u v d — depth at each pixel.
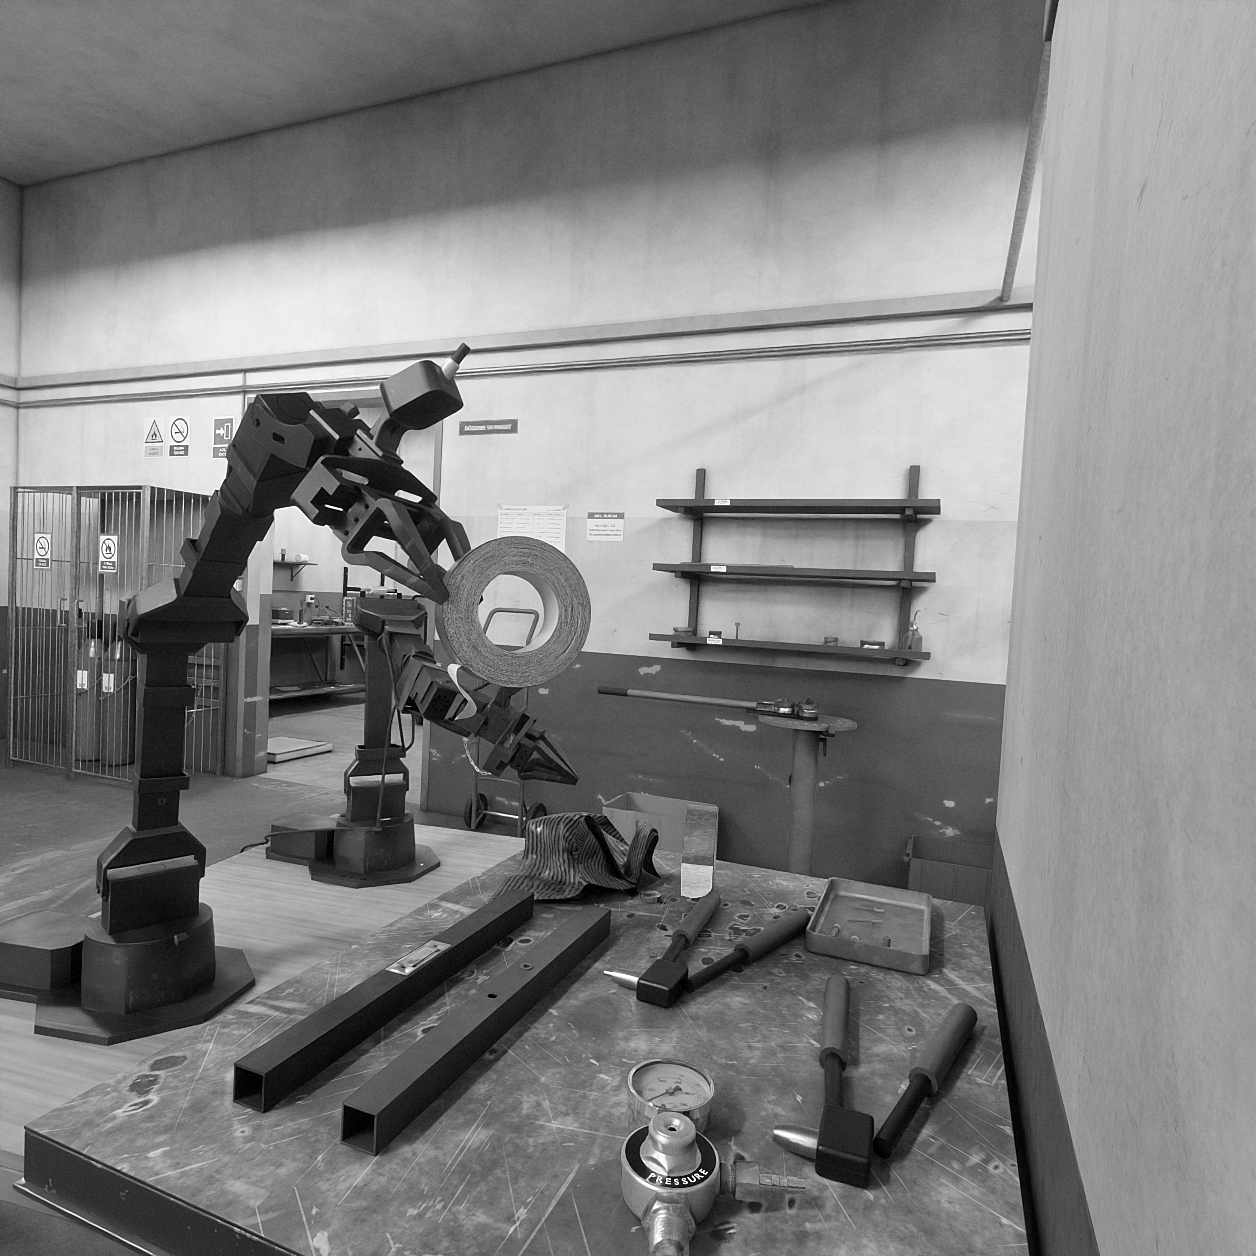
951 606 3.497
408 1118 0.562
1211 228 0.290
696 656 3.943
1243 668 0.231
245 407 5.030
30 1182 0.541
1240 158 0.263
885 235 3.569
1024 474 1.001
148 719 0.840
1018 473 3.387
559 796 4.246
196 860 0.913
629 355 4.044
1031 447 0.932
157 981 0.834
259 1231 0.464
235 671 5.108
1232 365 0.257
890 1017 0.748
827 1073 0.624
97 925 0.860
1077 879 0.464
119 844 0.844
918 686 3.555
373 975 0.717
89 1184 0.518
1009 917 0.821
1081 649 0.503
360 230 4.664
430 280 4.487
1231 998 0.223
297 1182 0.504
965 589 3.475
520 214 4.263
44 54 4.296
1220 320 0.273
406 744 6.490
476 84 4.349
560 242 4.177
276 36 4.064
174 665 0.849
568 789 4.224
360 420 0.622
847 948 0.861
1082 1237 0.387
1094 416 0.513
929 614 3.532
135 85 4.530
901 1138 0.576
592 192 4.102
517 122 4.258
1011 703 0.965
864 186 3.599
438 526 0.625
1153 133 0.396
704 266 3.887
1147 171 0.404
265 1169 0.513
